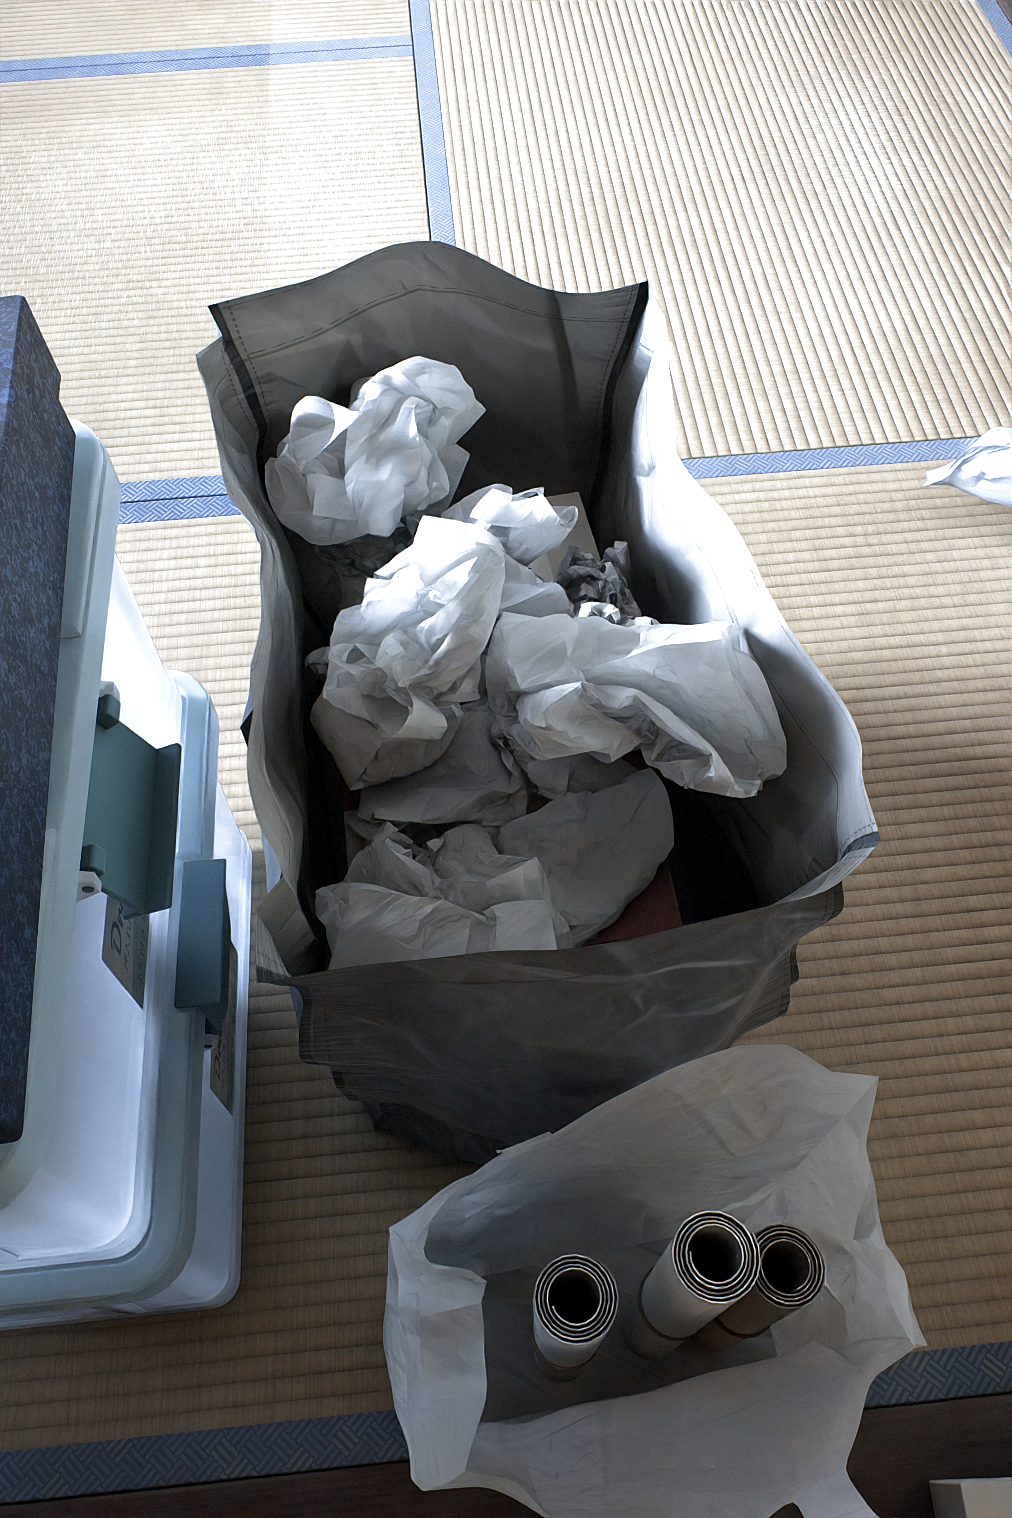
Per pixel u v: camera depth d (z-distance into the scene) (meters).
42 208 1.589
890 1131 0.918
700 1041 0.686
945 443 1.325
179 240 1.547
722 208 1.570
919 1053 0.951
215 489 1.300
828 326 1.437
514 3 1.872
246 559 1.245
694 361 1.405
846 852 0.621
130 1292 0.640
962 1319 0.846
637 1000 0.624
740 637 0.695
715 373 1.394
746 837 0.757
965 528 1.257
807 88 1.727
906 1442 0.805
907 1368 0.829
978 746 1.108
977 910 1.018
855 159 1.628
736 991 0.675
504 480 1.047
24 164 1.646
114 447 1.339
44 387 0.577
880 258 1.508
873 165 1.619
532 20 1.842
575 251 1.523
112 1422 0.818
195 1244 0.754
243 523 1.273
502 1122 0.724
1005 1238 0.875
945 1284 0.859
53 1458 0.806
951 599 1.204
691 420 1.351
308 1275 0.868
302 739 0.829
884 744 1.111
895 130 1.665
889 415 1.351
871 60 1.767
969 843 1.053
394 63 1.778
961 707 1.132
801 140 1.654
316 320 0.823
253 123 1.694
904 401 1.364
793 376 1.389
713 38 1.806
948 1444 0.804
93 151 1.661
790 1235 0.605
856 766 0.623
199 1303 0.858
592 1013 0.621
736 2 1.865
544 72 1.759
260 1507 0.790
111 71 1.775
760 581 0.670
